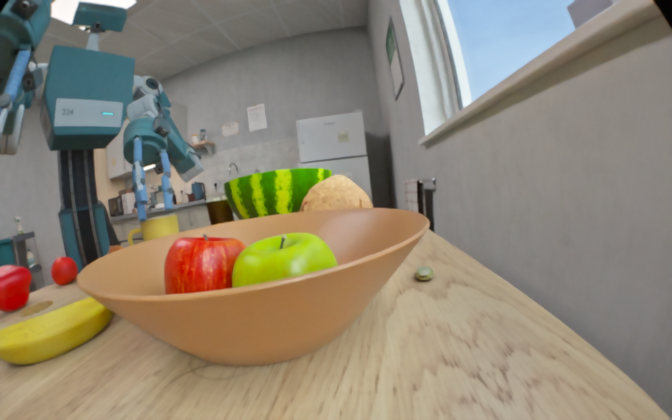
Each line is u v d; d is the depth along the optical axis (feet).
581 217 0.797
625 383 0.176
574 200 0.835
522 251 1.331
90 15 1.149
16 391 0.201
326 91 7.938
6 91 0.237
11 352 0.259
